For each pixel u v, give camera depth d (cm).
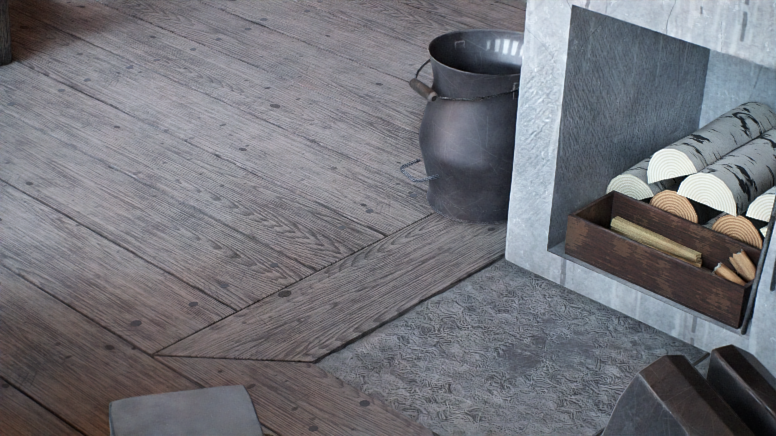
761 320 257.7
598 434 246.9
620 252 275.8
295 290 281.6
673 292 270.5
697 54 305.0
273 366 259.0
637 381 86.7
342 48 389.9
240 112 352.1
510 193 288.8
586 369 261.9
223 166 326.6
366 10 415.3
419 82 297.5
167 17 404.8
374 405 249.9
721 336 264.8
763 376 85.3
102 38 389.8
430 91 294.0
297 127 345.8
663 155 283.8
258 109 353.9
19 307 272.8
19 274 283.3
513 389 255.8
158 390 251.4
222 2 416.8
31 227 299.3
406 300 279.9
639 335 272.7
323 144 338.4
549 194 281.2
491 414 249.0
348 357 262.6
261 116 350.4
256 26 401.4
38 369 255.5
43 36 389.6
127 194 313.4
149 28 397.3
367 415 247.3
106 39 389.3
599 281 279.9
